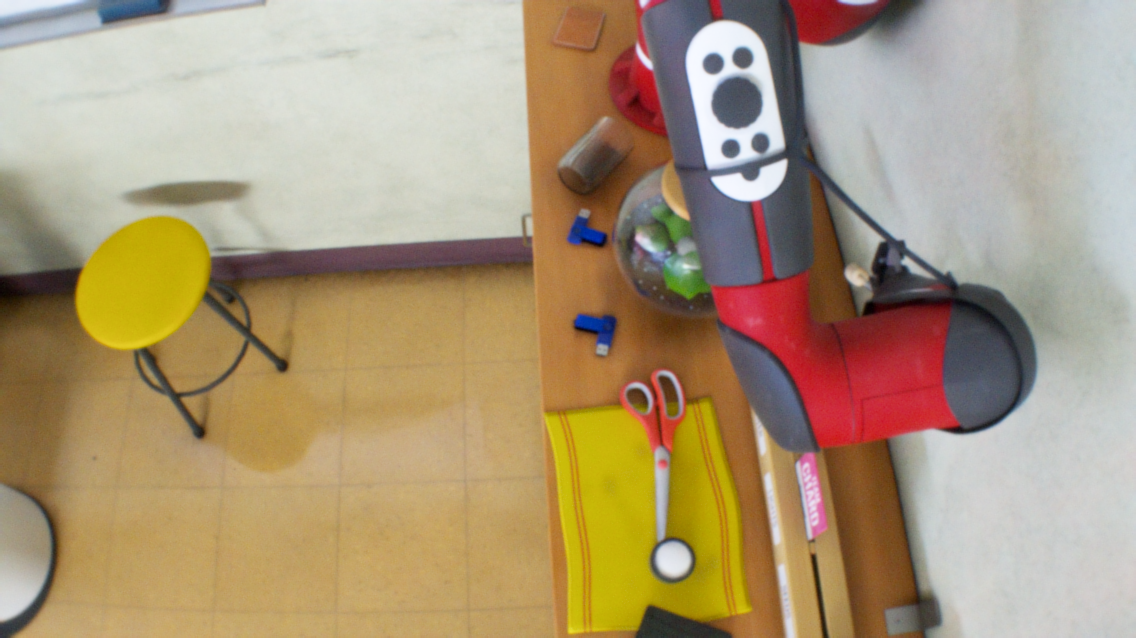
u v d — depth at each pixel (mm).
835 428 489
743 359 495
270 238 1929
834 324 510
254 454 1831
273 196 1777
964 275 711
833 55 995
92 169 1607
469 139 1662
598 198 1063
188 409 1881
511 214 1922
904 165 823
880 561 836
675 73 462
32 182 1614
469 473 1823
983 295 474
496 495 1799
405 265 2080
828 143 1047
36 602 1615
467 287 2056
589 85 1163
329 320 2006
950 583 745
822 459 845
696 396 930
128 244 1577
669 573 813
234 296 1853
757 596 820
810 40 820
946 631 748
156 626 1623
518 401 1909
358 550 1730
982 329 457
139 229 1595
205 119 1519
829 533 806
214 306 1637
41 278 1978
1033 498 599
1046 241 572
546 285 999
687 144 473
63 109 1425
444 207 1875
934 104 739
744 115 442
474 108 1576
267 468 1816
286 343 1973
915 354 471
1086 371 526
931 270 479
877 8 727
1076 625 527
